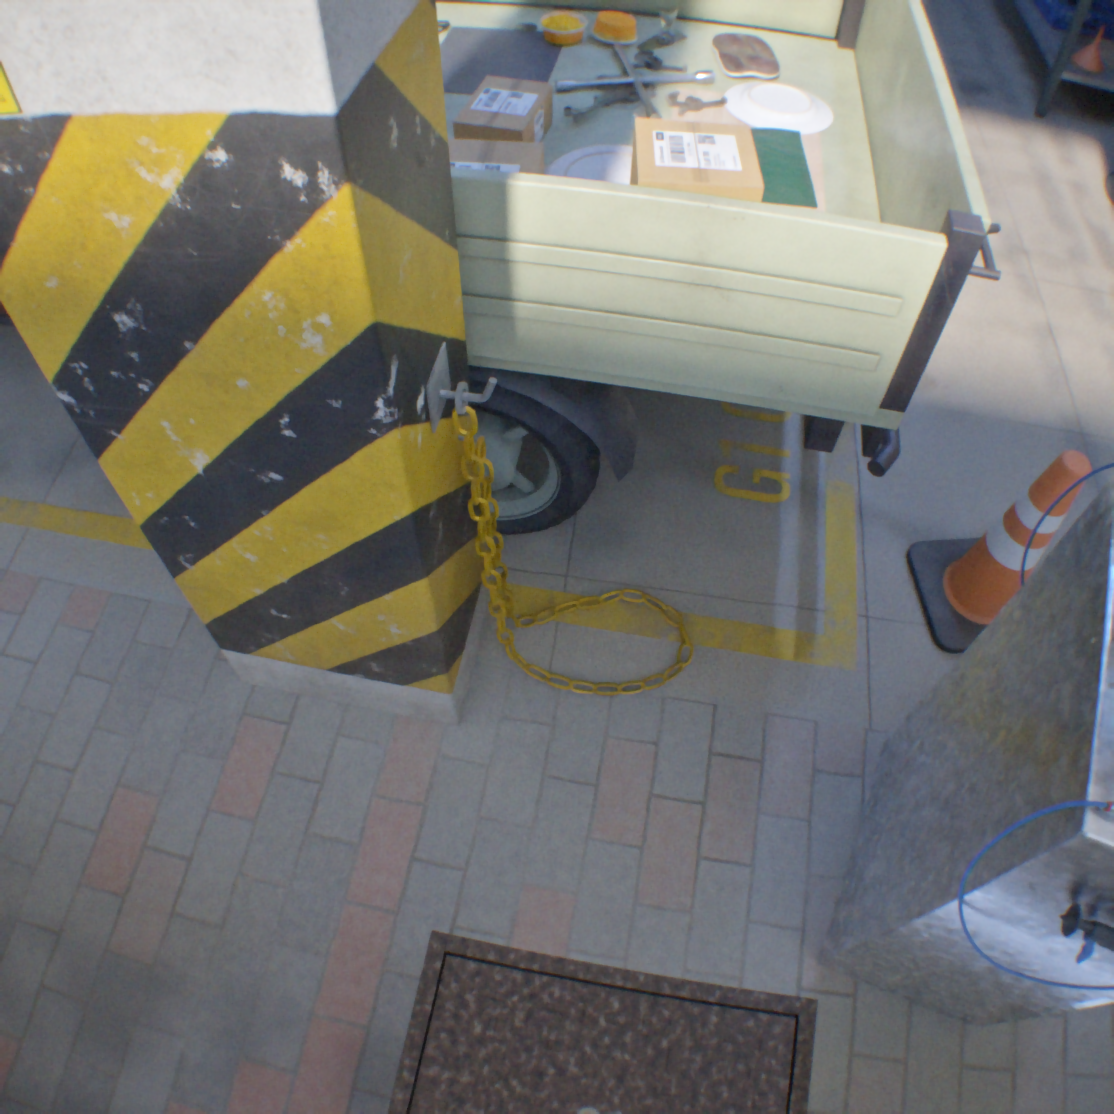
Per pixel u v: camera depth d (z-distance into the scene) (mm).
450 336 1062
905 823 1206
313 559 1176
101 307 823
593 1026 1316
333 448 952
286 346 825
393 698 1552
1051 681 861
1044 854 716
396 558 1127
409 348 898
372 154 686
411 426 958
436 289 960
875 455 1423
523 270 1128
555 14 1871
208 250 735
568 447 1538
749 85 1752
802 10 1878
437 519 1161
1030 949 909
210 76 583
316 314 780
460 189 1037
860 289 1033
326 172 644
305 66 566
